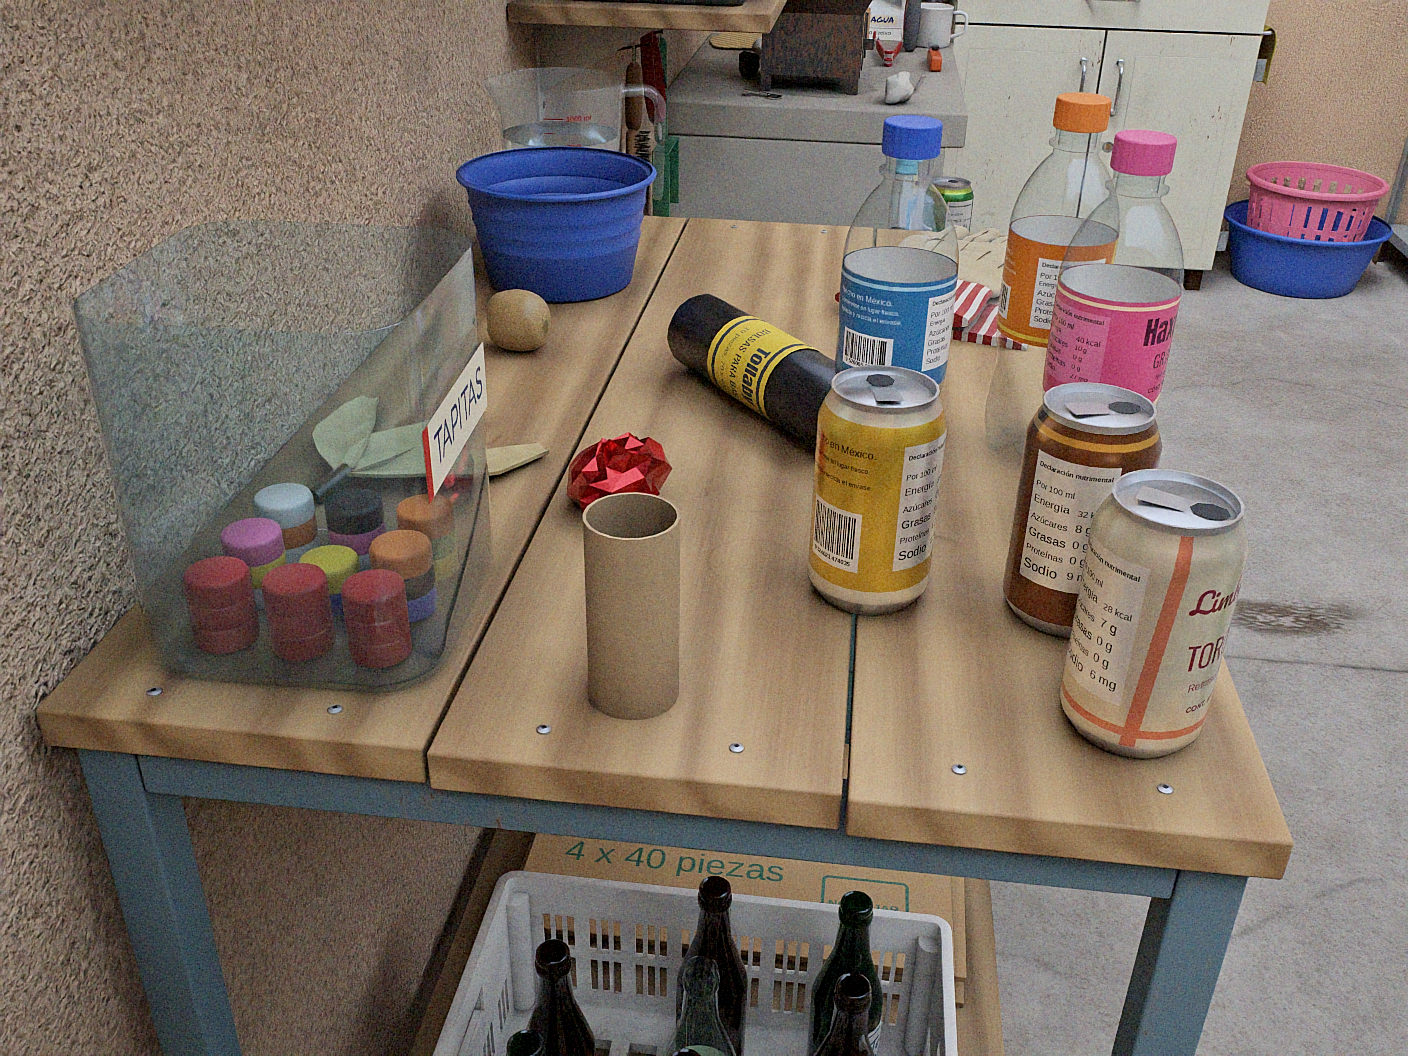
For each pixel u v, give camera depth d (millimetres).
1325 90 3822
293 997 970
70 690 622
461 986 1050
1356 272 3675
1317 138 3889
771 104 2251
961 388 959
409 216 1086
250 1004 896
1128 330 692
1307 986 1552
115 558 685
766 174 2306
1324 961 1586
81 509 650
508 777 587
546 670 643
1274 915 1650
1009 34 3436
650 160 2261
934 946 1119
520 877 1156
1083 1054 1461
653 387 950
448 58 1153
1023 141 3562
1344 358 3313
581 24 1313
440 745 591
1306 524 2546
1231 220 3740
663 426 892
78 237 630
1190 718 576
